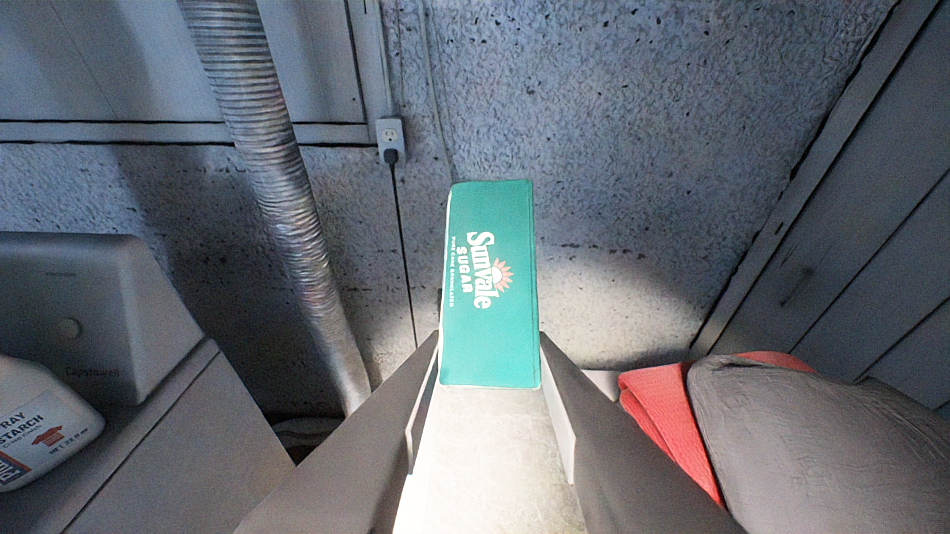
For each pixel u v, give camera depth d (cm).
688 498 6.1
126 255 45.4
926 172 62.4
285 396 134.8
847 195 70.8
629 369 116.1
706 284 93.4
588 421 8.3
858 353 79.2
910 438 32.1
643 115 69.6
